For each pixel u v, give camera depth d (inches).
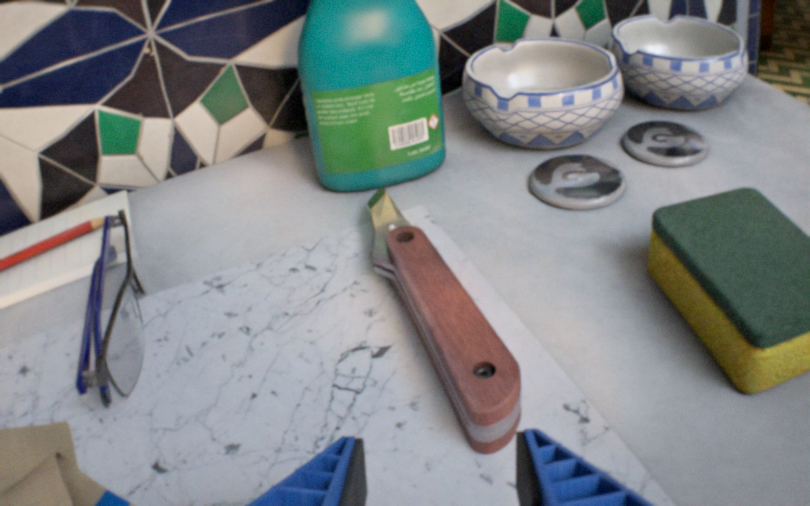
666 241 11.80
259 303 13.38
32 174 16.92
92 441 10.73
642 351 11.25
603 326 11.89
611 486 4.84
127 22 16.24
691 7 22.79
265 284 13.87
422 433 10.32
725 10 23.46
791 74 104.28
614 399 10.50
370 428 10.52
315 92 15.31
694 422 9.84
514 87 19.68
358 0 14.48
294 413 10.93
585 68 19.03
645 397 10.42
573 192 15.10
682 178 15.53
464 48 20.30
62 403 11.54
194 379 11.80
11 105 15.86
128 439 10.73
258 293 13.65
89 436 10.83
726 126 17.46
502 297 12.88
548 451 5.70
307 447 10.33
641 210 14.65
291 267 14.24
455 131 18.72
